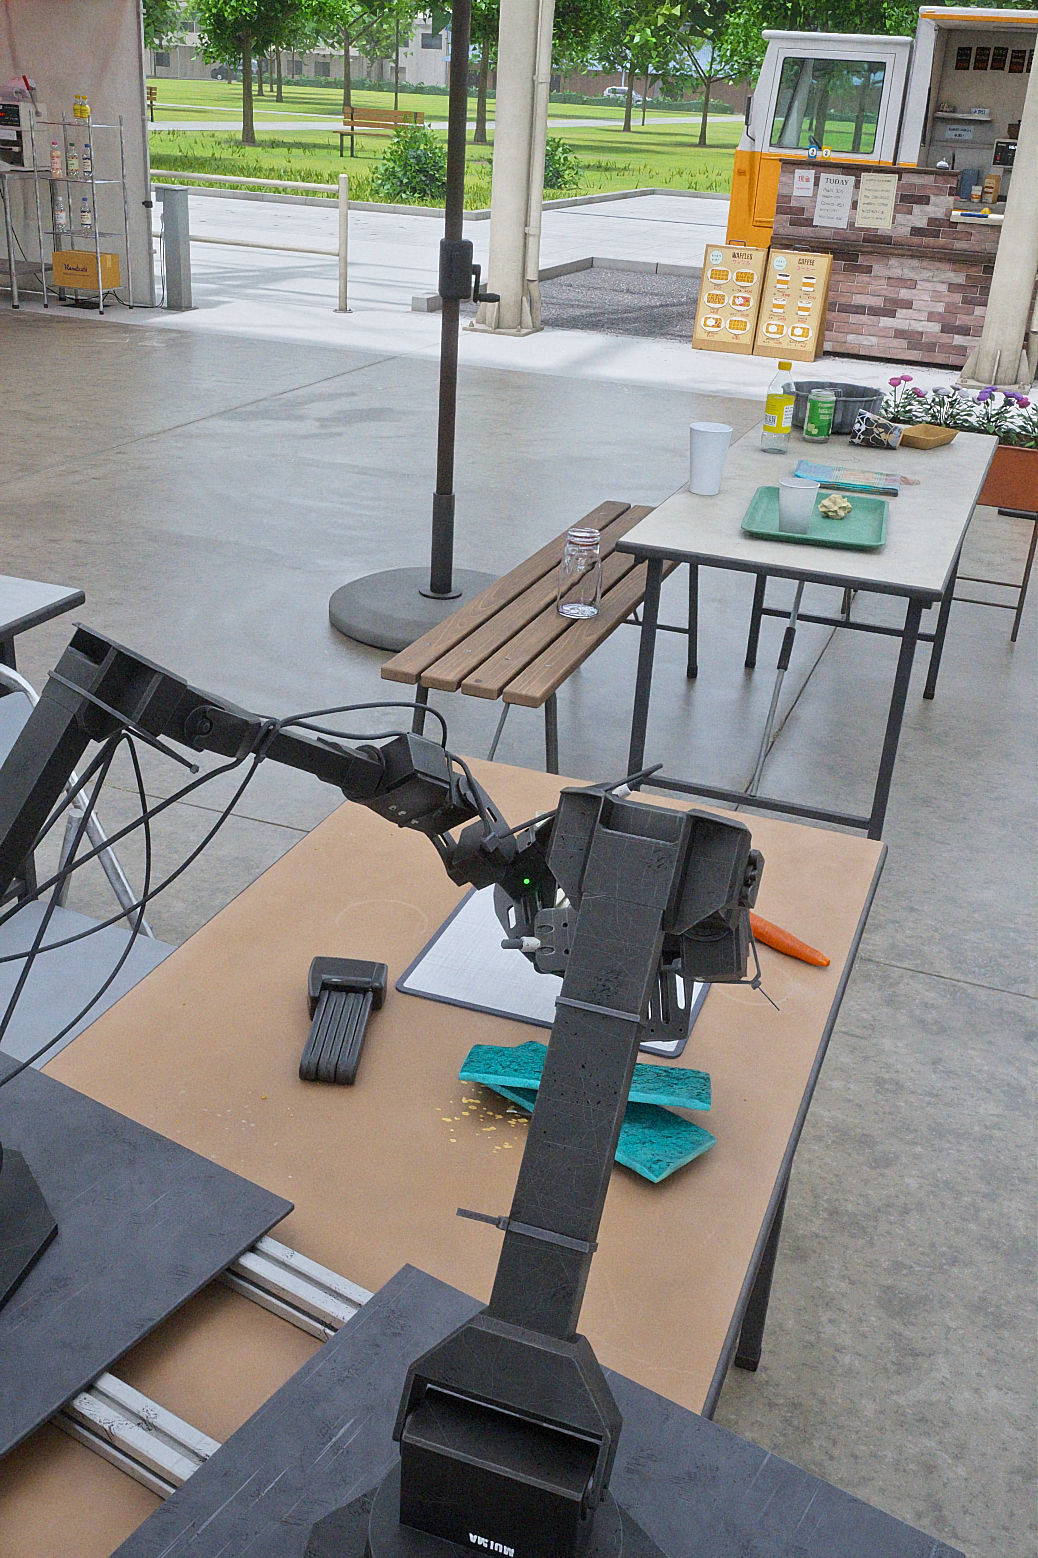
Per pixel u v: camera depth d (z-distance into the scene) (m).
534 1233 0.696
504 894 1.258
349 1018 1.269
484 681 2.832
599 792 0.724
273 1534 0.796
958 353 9.265
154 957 1.840
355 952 1.399
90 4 9.196
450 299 3.997
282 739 1.034
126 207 9.412
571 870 0.741
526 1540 0.687
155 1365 0.941
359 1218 1.073
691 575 3.979
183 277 9.671
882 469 3.416
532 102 9.134
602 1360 0.965
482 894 1.507
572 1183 0.697
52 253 9.402
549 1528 0.678
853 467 3.418
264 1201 1.030
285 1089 1.204
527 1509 0.678
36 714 0.930
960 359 9.274
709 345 9.450
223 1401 0.918
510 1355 0.686
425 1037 1.281
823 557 2.719
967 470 3.458
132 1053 1.236
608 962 0.709
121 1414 0.874
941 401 4.509
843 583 2.627
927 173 8.939
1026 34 10.544
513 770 1.792
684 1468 0.849
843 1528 0.819
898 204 9.057
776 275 9.237
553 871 0.743
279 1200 1.032
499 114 9.141
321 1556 0.776
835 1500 0.835
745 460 3.420
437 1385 0.696
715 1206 1.106
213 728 0.949
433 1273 1.027
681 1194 1.116
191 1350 0.953
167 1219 1.009
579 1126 0.700
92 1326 0.919
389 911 1.471
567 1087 0.705
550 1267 0.694
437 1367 0.695
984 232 8.954
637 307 11.208
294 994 1.329
